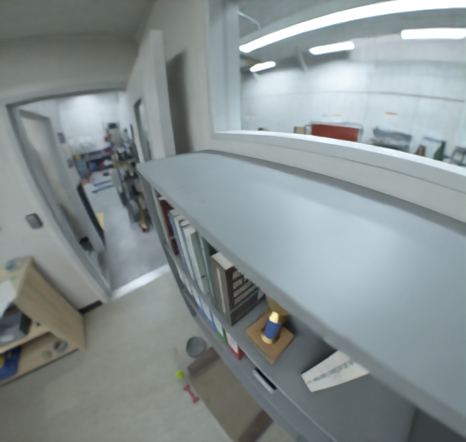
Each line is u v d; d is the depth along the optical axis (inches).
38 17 14.55
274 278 4.25
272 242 5.57
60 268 42.46
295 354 10.94
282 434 24.95
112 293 62.94
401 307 2.96
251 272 4.76
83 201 80.66
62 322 36.57
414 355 1.99
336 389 8.15
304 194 8.98
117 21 25.28
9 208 28.05
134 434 22.98
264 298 15.91
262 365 10.41
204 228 6.46
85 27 23.41
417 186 7.41
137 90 28.15
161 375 38.03
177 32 19.83
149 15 24.79
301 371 9.72
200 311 26.13
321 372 7.13
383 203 7.86
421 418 4.48
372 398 6.99
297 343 11.73
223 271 9.30
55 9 14.90
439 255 4.12
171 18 19.57
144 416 27.38
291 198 8.55
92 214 92.64
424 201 7.28
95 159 278.00
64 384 28.71
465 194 5.39
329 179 11.28
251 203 8.14
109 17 23.06
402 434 4.43
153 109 22.59
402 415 5.39
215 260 9.86
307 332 12.48
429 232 5.31
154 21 24.03
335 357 6.06
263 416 26.89
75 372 32.89
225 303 11.65
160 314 57.06
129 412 27.47
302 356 10.73
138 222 116.65
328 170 11.87
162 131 22.46
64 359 35.22
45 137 51.06
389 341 2.39
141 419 26.57
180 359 43.06
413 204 7.67
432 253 4.27
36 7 12.32
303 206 7.76
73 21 20.01
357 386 7.98
